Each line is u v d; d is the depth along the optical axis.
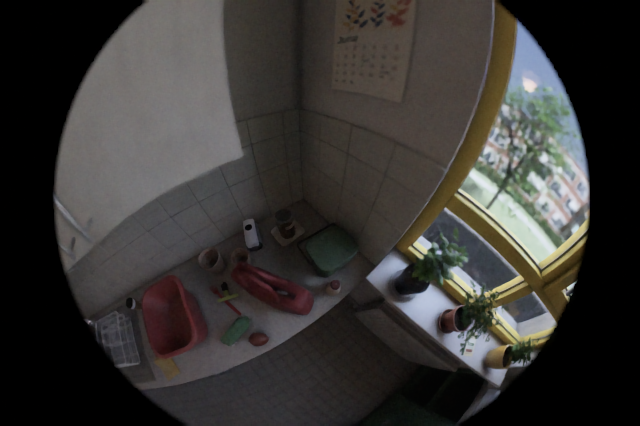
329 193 0.693
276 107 0.513
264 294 0.381
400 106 0.282
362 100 0.351
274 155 0.641
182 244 0.525
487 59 0.080
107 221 0.089
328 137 0.524
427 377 0.474
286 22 0.284
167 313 0.346
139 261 0.353
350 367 0.753
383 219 0.491
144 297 0.271
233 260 0.575
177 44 0.067
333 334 1.000
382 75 0.264
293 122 0.598
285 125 0.583
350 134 0.442
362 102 0.355
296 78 0.476
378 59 0.244
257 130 0.517
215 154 0.212
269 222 0.821
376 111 0.338
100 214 0.074
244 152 0.536
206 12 0.056
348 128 0.433
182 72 0.100
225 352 0.318
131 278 0.319
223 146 0.215
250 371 0.650
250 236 0.643
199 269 0.566
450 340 0.284
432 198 0.400
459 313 0.307
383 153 0.380
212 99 0.156
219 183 0.533
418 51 0.172
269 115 0.510
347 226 0.697
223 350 0.322
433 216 0.419
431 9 0.082
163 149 0.142
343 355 0.846
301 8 0.254
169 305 0.381
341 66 0.326
